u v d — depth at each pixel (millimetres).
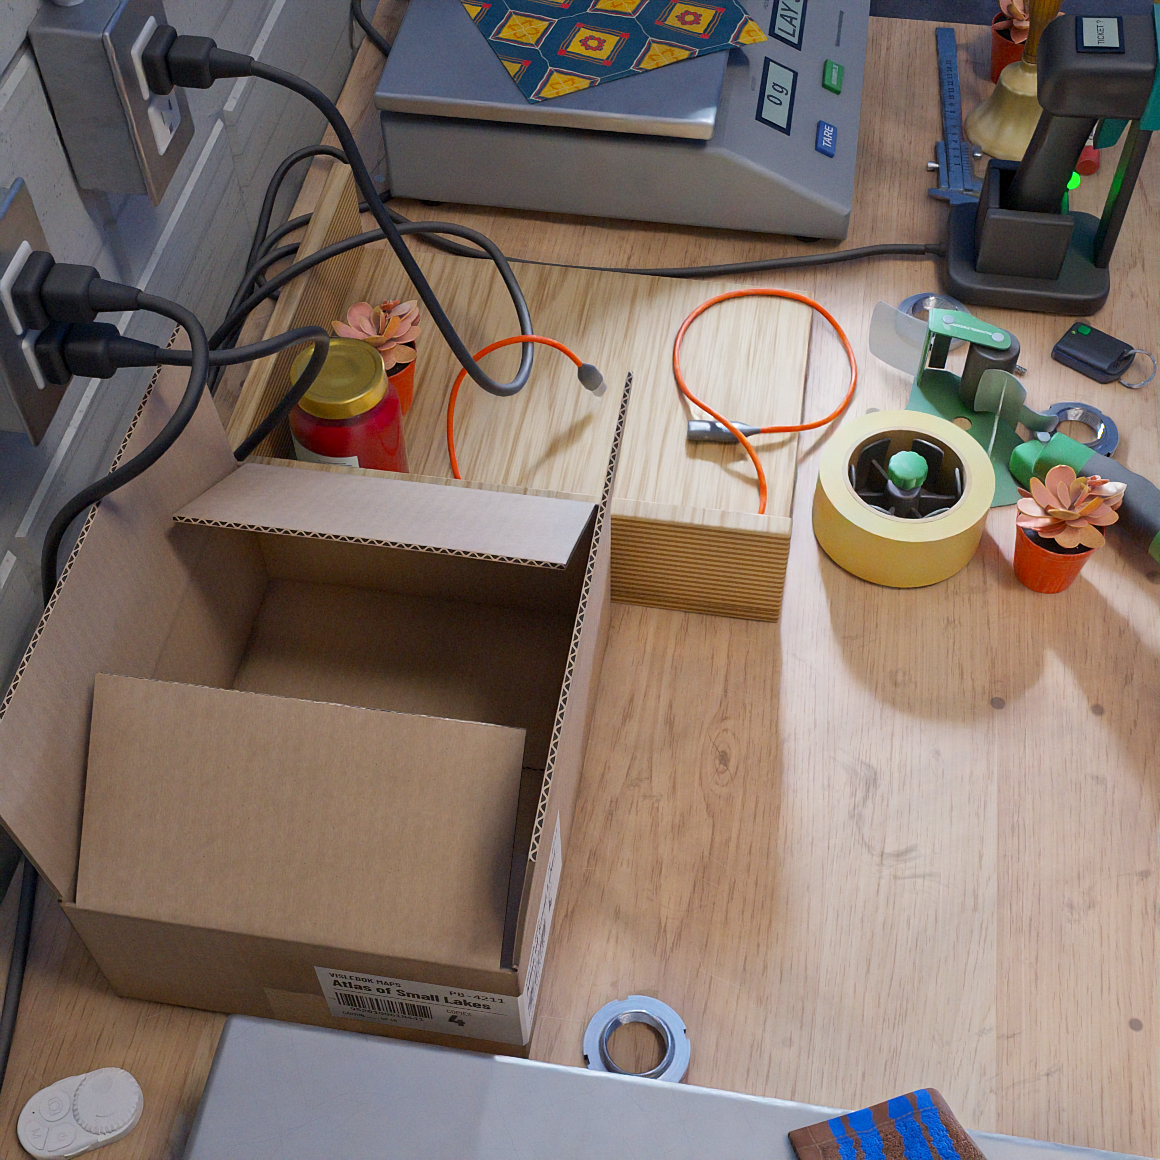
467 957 740
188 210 1100
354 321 1068
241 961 781
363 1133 701
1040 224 1120
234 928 753
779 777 933
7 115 835
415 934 742
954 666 979
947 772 933
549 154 1180
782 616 1004
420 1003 784
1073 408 1092
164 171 920
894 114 1315
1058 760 937
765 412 1096
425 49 1187
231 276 1201
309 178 1277
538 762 934
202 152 1123
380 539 813
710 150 1155
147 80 875
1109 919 875
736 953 867
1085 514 959
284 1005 820
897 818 915
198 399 736
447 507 878
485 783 733
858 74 1278
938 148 1276
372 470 966
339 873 744
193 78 870
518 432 1088
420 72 1170
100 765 755
